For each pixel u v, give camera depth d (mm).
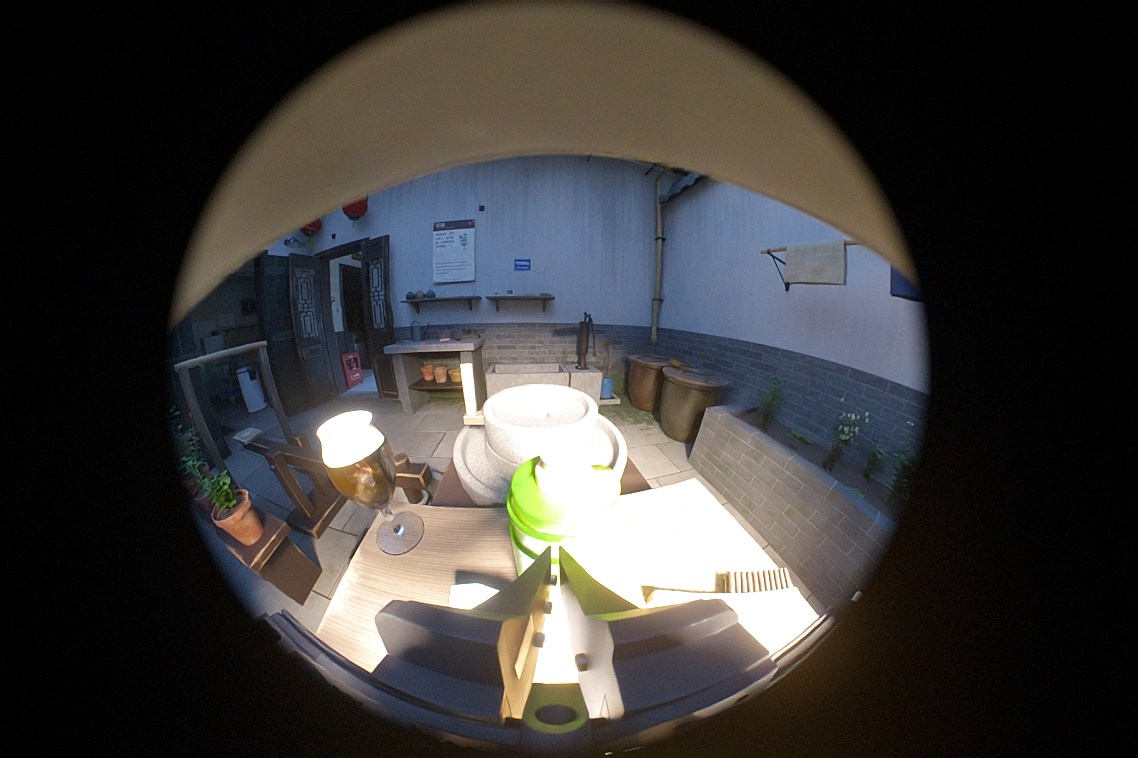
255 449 501
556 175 1801
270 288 1111
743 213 1001
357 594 113
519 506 109
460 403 2299
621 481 460
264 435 1067
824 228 450
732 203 1064
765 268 964
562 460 114
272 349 1256
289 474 529
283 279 1258
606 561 200
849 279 398
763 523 620
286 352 1455
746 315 1208
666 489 313
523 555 116
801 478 489
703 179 1253
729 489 899
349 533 646
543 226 1988
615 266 2207
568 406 547
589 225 2030
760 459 734
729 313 1372
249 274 1867
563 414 508
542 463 128
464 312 2181
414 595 139
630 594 155
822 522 324
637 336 2506
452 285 2072
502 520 265
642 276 2274
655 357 2077
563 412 519
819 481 399
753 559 147
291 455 544
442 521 250
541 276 2161
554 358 2470
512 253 2047
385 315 2055
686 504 274
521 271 2120
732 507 844
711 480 1052
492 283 2123
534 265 2115
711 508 254
